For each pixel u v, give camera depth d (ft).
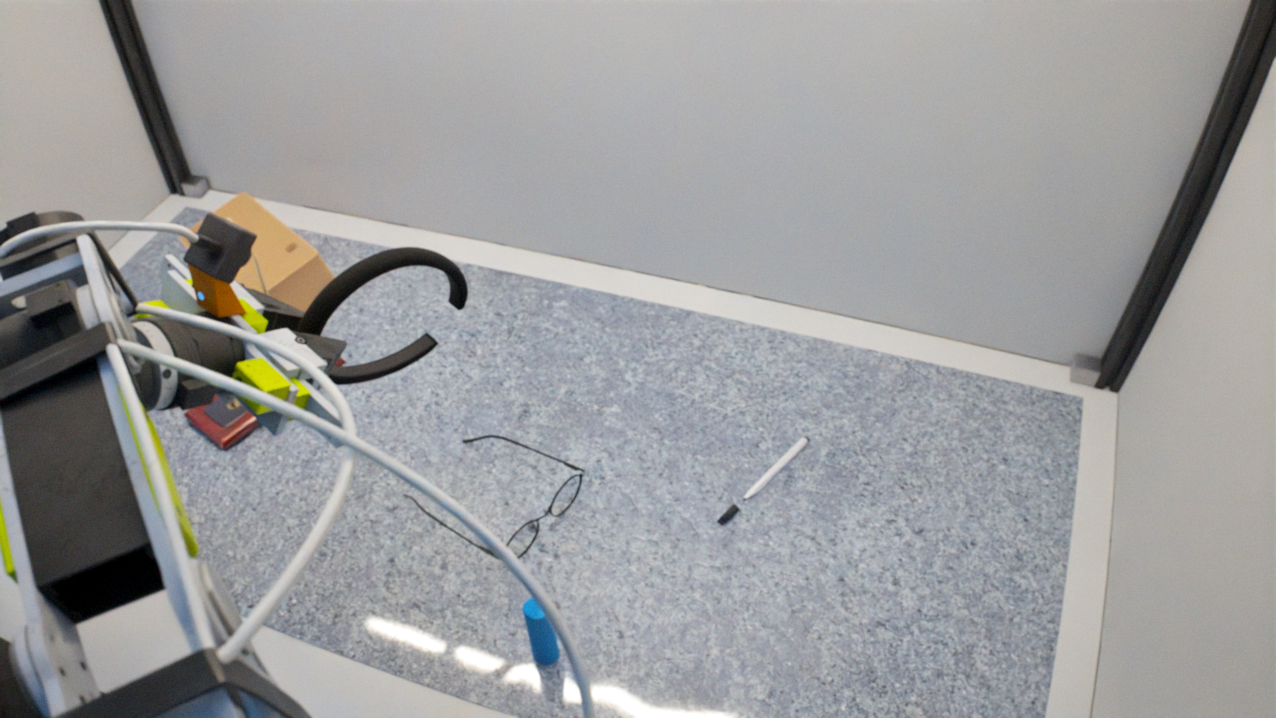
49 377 1.310
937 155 3.079
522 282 3.933
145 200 4.359
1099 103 2.719
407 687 2.670
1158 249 2.929
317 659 2.734
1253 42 2.286
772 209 3.494
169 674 0.972
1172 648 2.075
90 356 1.326
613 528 3.064
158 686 0.963
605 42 3.201
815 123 3.160
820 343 3.639
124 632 2.783
